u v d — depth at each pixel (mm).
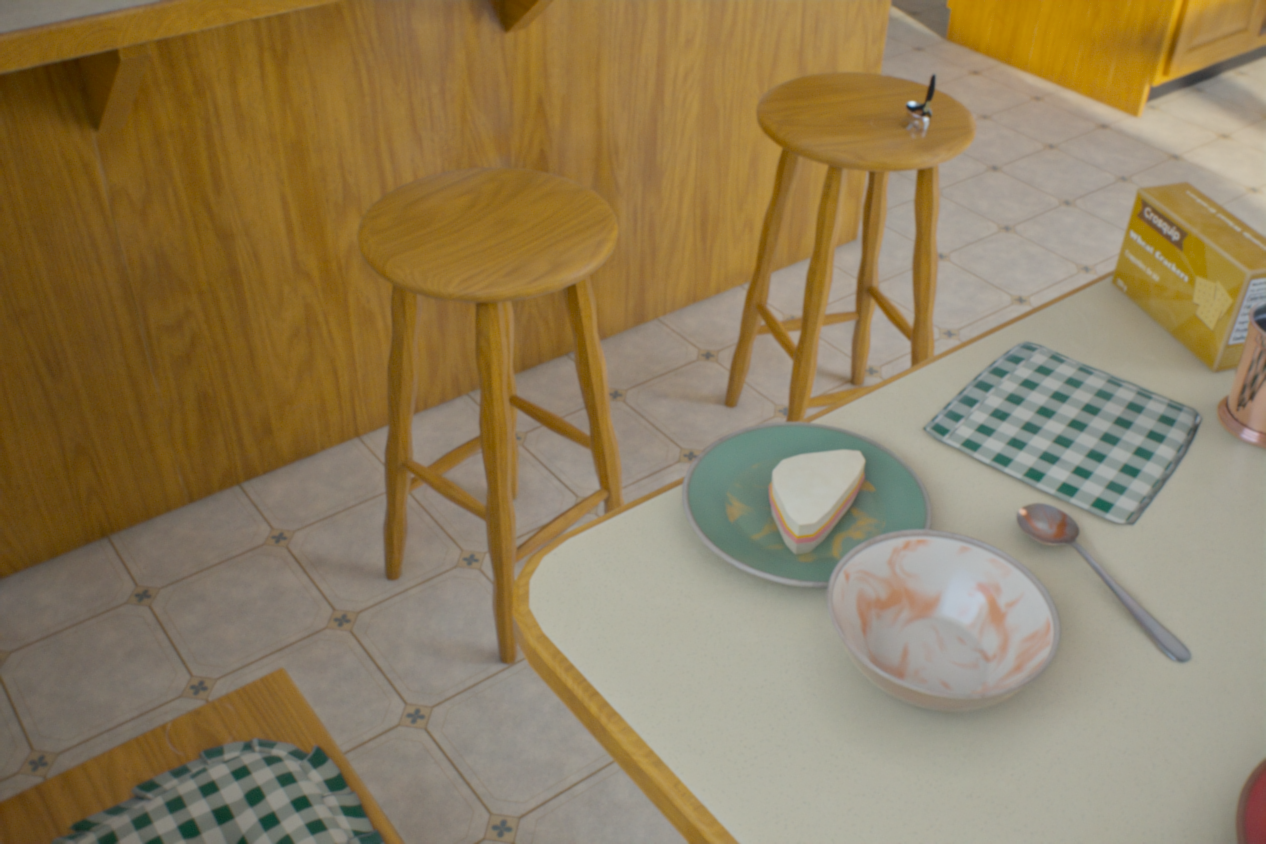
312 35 1827
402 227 1607
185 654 1853
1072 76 3589
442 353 2291
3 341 1774
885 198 2126
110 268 1818
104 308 1843
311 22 1816
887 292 2705
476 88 2047
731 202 2561
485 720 1767
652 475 2202
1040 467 1051
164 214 1827
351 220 2029
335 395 2189
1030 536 973
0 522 1914
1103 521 1004
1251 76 3736
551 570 949
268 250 1963
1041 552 974
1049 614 842
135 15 1417
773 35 2395
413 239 1583
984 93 3585
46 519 1961
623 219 2399
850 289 2712
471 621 1918
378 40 1896
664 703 849
